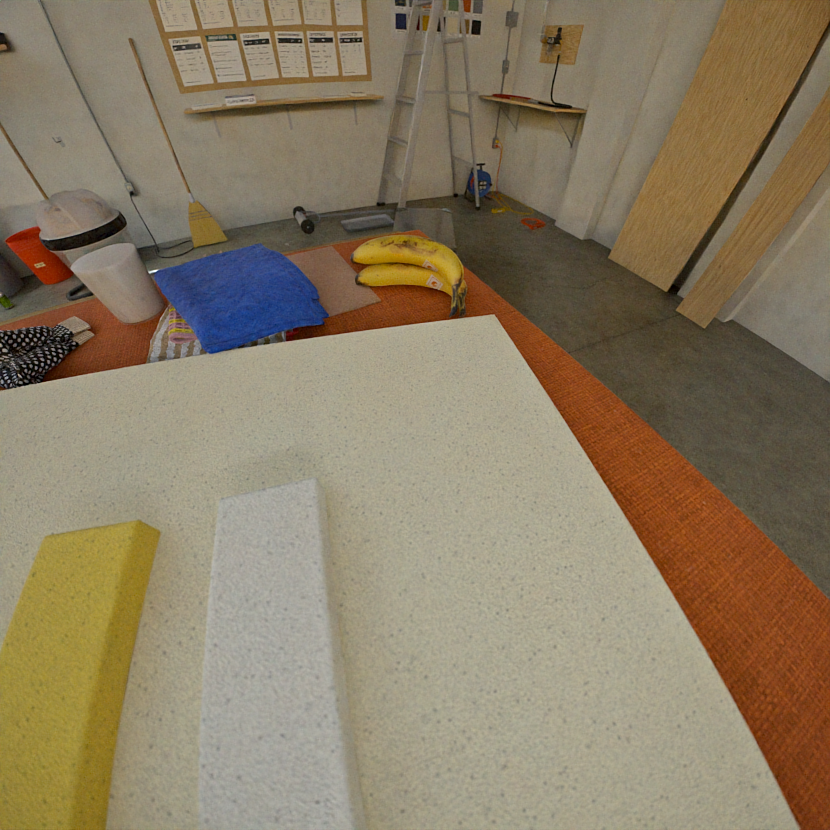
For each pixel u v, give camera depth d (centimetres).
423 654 17.5
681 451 135.9
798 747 16.5
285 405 29.1
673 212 206.7
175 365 32.3
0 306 204.5
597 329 192.9
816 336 169.1
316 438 26.8
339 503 23.2
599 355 176.7
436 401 29.8
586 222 273.5
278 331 37.4
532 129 298.4
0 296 194.1
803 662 19.5
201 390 30.1
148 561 19.5
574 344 182.4
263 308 37.6
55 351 36.6
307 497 21.0
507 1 242.8
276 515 20.1
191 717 15.1
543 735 15.2
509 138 328.6
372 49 235.1
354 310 45.7
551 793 13.7
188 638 17.4
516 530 22.2
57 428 26.7
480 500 23.6
